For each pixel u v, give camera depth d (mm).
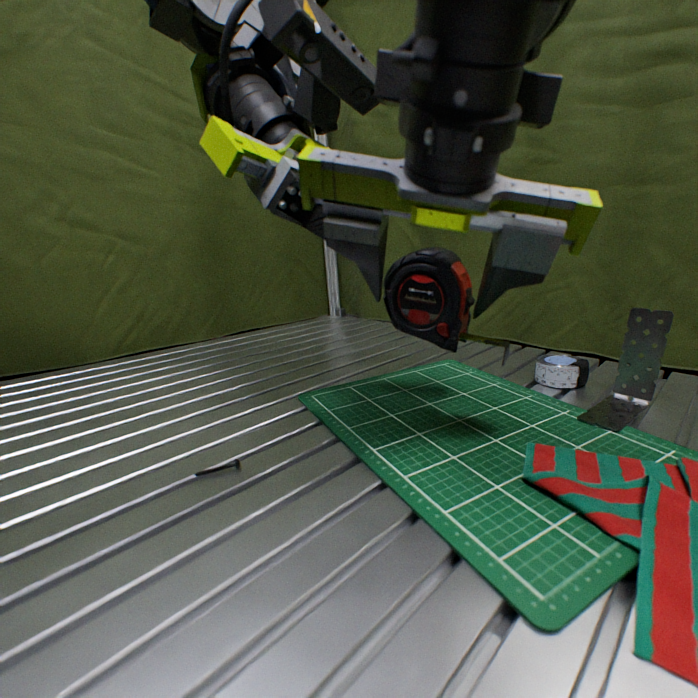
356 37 700
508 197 232
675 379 492
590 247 556
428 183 217
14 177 512
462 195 220
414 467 312
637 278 522
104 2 542
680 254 489
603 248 548
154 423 404
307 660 175
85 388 505
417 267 302
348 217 257
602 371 525
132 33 568
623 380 435
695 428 370
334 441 368
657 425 377
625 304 542
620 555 224
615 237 533
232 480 306
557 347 623
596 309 578
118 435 381
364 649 185
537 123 265
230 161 269
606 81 489
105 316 614
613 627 200
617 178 513
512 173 597
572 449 331
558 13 203
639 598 200
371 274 286
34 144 521
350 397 450
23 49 501
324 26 282
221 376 538
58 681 172
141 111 592
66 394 487
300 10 257
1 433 392
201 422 404
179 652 180
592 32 483
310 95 318
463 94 183
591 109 505
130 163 597
